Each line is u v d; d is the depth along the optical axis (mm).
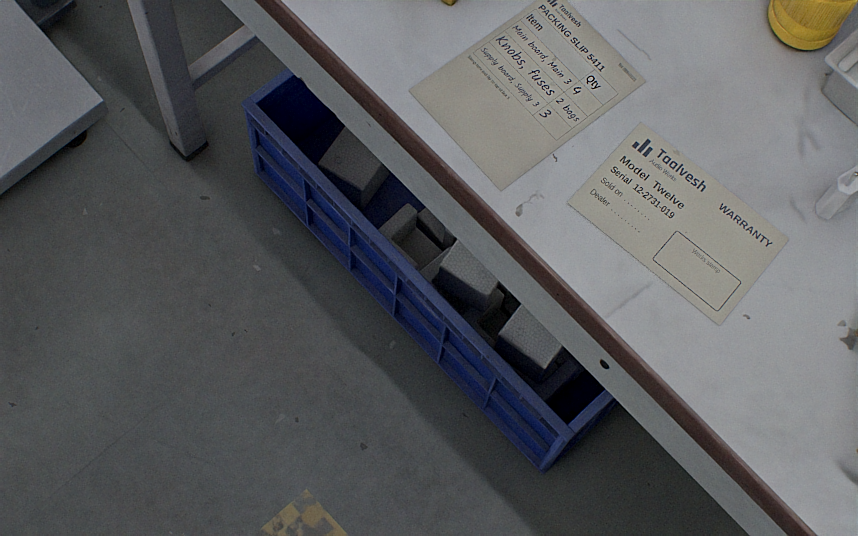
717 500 948
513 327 1557
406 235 1732
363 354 1707
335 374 1695
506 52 935
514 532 1629
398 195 1778
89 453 1638
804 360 860
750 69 942
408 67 927
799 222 898
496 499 1644
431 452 1663
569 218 890
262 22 1041
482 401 1676
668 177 905
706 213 896
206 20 1885
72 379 1674
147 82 1842
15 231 1747
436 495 1642
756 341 863
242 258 1749
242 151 1808
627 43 945
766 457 833
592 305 867
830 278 883
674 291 873
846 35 959
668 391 847
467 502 1641
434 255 1726
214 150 1807
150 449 1645
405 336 1720
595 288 871
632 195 898
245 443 1655
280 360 1699
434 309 1535
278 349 1704
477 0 952
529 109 919
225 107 1833
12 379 1669
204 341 1703
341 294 1737
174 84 1600
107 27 1873
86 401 1664
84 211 1763
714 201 900
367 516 1628
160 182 1785
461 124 912
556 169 903
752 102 932
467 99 919
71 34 1866
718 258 883
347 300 1734
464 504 1640
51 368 1678
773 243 890
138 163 1794
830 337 867
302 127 1763
